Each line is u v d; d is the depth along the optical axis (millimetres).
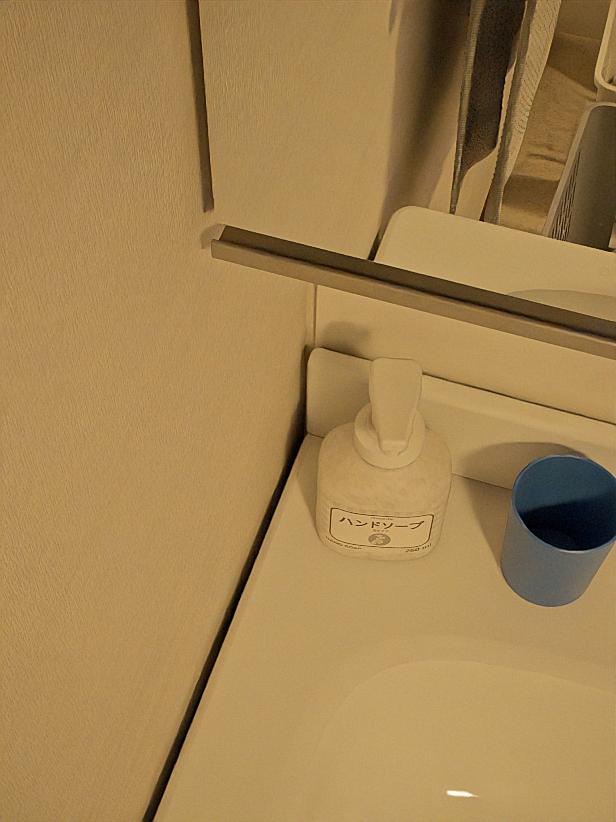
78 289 395
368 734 795
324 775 752
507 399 766
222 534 714
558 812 840
